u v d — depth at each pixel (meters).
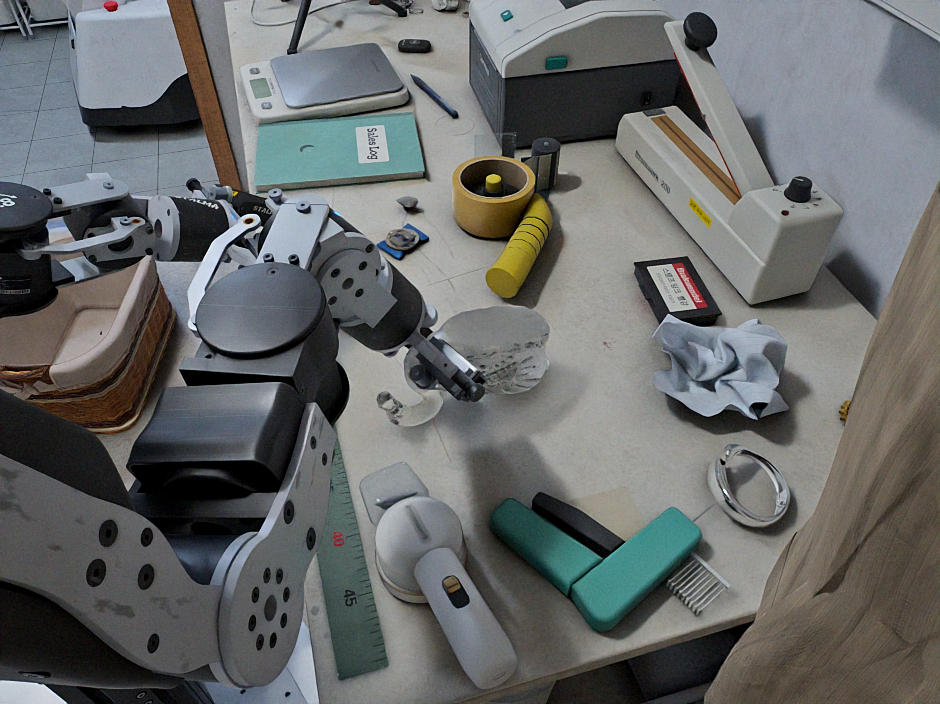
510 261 0.732
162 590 0.238
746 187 0.739
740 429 0.642
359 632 0.519
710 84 0.778
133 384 1.554
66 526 0.201
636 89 0.928
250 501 0.312
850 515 0.252
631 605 0.514
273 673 0.292
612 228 0.839
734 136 0.756
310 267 0.389
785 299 0.757
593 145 0.962
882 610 0.254
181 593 0.247
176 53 2.212
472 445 0.630
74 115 2.474
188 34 1.704
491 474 0.610
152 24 2.151
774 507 0.588
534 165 0.854
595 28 0.856
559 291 0.766
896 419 0.223
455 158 0.941
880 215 0.731
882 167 0.716
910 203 0.693
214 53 1.761
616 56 0.888
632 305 0.751
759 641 0.326
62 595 0.199
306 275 0.370
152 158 2.290
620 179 0.908
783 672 0.318
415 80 1.071
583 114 0.937
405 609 0.530
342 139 0.951
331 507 0.588
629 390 0.672
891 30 0.674
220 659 0.267
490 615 0.466
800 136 0.821
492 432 0.640
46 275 0.540
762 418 0.650
